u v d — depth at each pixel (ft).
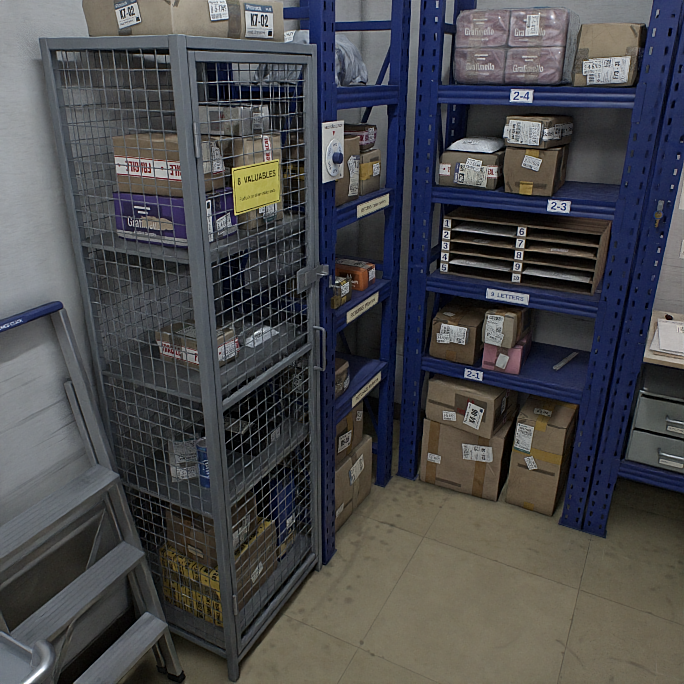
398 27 6.931
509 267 7.932
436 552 8.056
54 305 5.070
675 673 6.449
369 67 9.167
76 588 5.317
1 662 3.407
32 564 5.541
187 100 4.193
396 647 6.725
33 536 4.785
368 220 10.037
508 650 6.697
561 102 6.766
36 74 4.709
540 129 6.879
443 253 8.216
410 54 8.830
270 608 6.760
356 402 7.787
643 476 7.793
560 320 9.151
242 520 6.440
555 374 8.195
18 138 4.677
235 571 5.921
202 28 4.477
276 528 6.568
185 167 4.342
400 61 7.057
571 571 7.760
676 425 7.446
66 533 5.412
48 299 5.174
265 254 7.898
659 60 6.221
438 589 7.481
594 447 7.954
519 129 7.003
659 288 8.377
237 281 7.068
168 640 6.137
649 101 6.380
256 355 5.917
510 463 8.720
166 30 4.315
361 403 8.436
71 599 5.216
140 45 4.167
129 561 5.638
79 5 4.920
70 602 5.184
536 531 8.433
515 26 6.822
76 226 5.072
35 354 5.162
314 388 6.676
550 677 6.400
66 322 5.154
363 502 8.984
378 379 8.311
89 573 5.470
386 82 9.127
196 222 4.502
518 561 7.915
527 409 8.584
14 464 5.181
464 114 8.421
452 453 9.033
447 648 6.716
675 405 7.371
